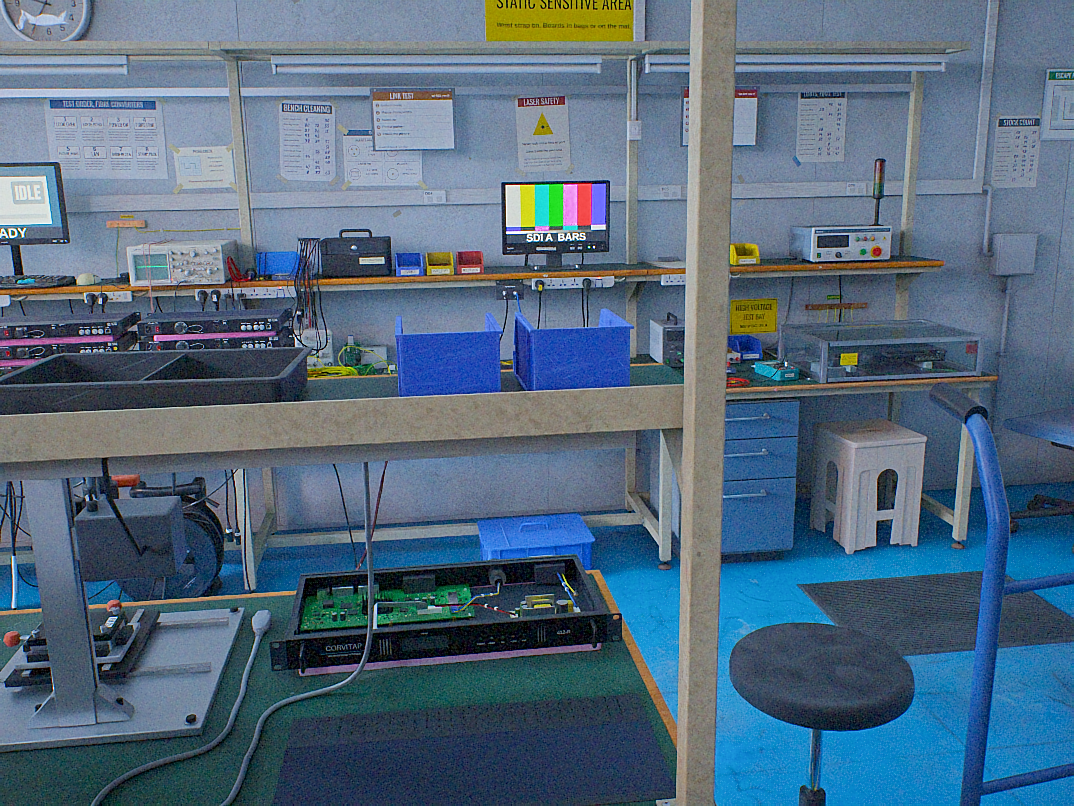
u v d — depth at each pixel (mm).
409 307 3944
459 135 3816
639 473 4244
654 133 3915
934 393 1295
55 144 3627
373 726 1187
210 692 1252
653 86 3768
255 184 3756
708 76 811
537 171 3887
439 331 3983
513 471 4165
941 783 2324
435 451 1068
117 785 1081
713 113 818
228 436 859
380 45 3290
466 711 1217
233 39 3627
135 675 1293
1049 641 3003
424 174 3832
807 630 1896
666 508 3552
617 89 3752
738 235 4059
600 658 1347
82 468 1021
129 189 3699
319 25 3656
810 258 3799
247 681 1301
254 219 3787
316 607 1479
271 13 3624
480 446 1074
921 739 2505
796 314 4173
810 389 3465
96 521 1104
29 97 3486
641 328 4095
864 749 2466
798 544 3830
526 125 3840
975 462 4453
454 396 878
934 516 4112
